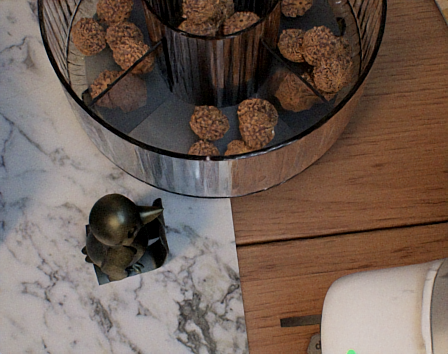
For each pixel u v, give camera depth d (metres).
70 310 0.682
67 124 0.712
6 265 0.689
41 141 0.709
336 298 0.516
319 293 0.684
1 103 0.715
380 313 0.500
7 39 0.726
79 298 0.683
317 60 0.656
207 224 0.695
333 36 0.659
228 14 0.678
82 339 0.677
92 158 0.706
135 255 0.657
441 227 0.694
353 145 0.708
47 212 0.697
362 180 0.702
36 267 0.688
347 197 0.699
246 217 0.697
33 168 0.704
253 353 0.675
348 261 0.689
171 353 0.675
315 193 0.700
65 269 0.688
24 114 0.713
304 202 0.699
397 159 0.705
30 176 0.703
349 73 0.647
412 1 0.732
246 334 0.677
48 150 0.707
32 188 0.701
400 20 0.729
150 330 0.678
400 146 0.708
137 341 0.677
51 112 0.714
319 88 0.654
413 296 0.495
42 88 0.718
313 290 0.685
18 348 0.676
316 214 0.697
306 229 0.694
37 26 0.729
